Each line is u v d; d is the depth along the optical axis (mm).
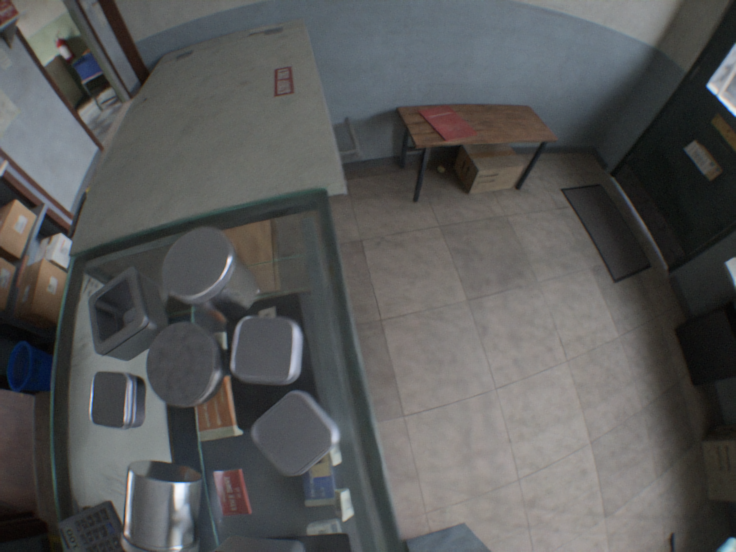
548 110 1494
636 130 1402
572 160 1855
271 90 616
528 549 850
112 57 2019
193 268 295
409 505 992
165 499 206
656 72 1059
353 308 1374
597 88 1315
